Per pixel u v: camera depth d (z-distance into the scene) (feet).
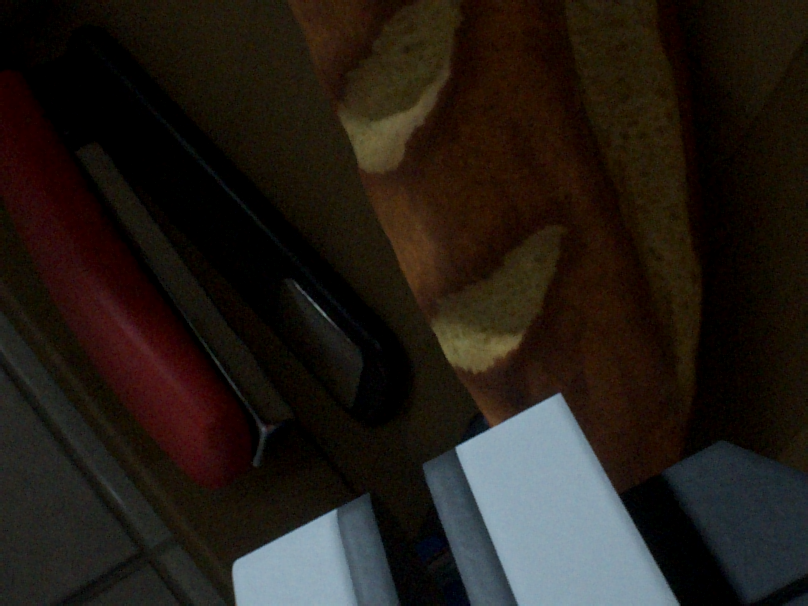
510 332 1.001
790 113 0.932
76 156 1.502
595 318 0.980
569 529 0.201
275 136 1.406
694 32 0.962
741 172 0.986
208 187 1.490
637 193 0.978
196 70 1.462
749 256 1.015
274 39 1.334
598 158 0.929
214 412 1.334
